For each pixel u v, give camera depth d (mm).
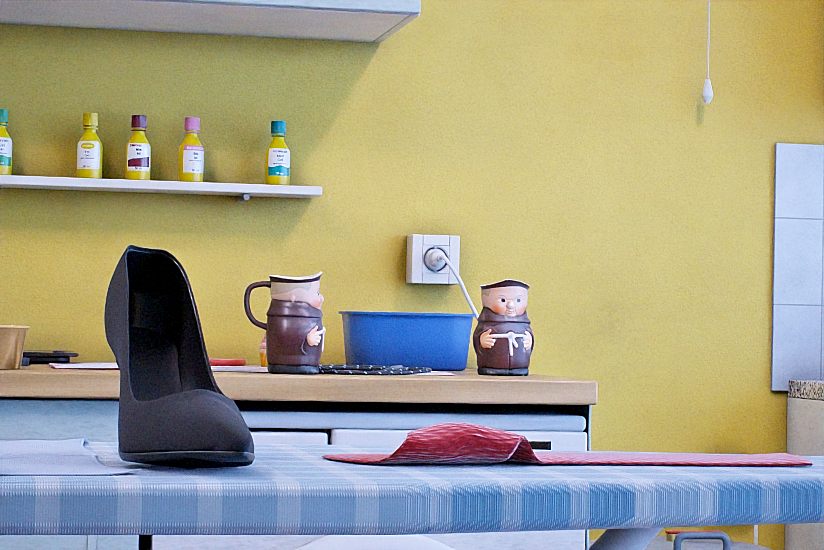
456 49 3340
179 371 1320
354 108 3303
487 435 1285
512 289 2880
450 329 3093
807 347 3450
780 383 3438
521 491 1175
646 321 3399
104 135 3218
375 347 3075
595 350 3380
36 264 3191
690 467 1332
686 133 3421
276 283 2707
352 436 2682
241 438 1152
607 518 1199
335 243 3292
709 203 3427
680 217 3416
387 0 2991
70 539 2604
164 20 3117
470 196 3340
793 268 3447
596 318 3381
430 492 1149
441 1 3337
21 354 2668
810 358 3451
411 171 3320
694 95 3425
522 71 3363
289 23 3120
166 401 1205
